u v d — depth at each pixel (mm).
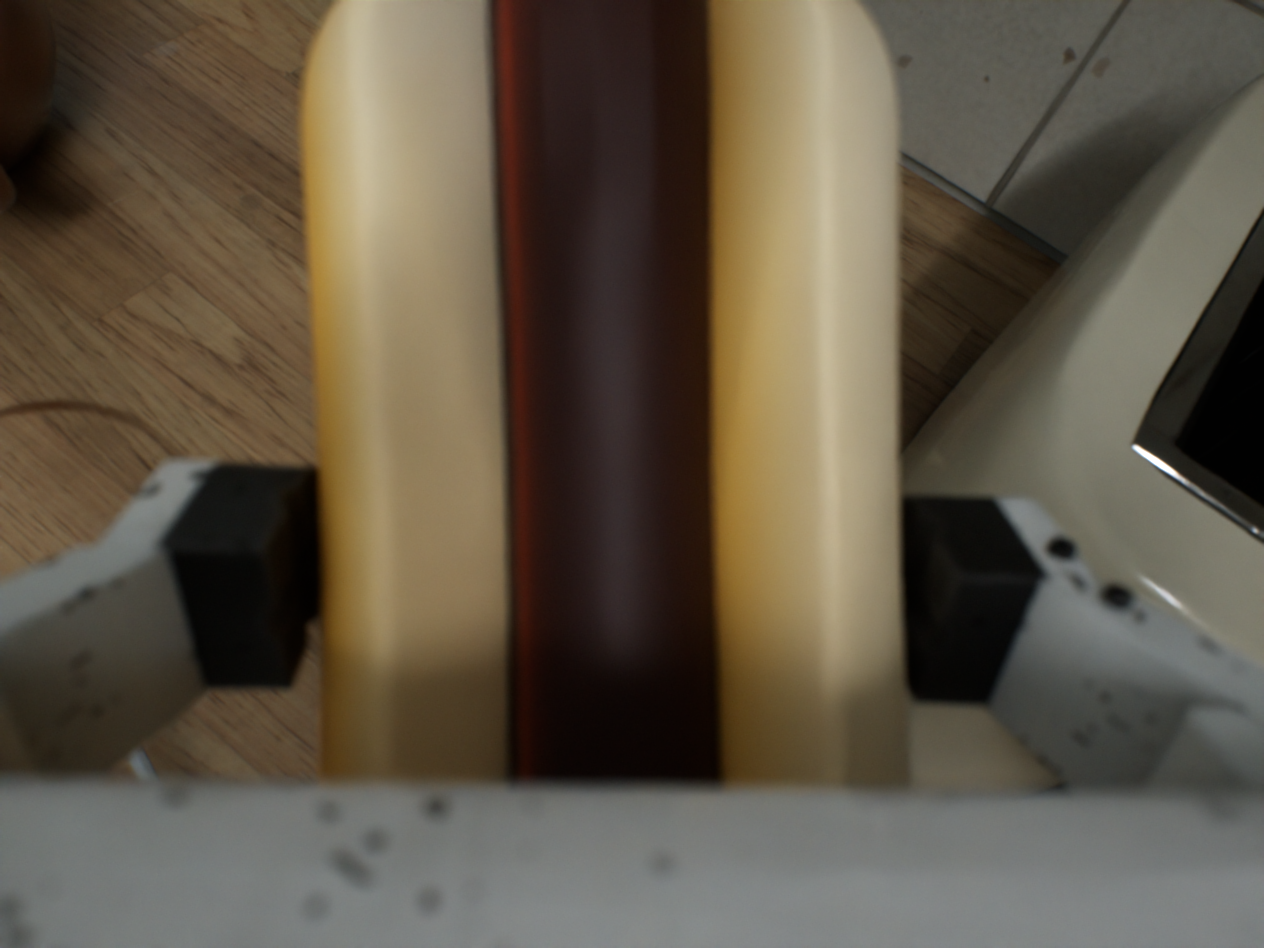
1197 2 375
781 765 82
